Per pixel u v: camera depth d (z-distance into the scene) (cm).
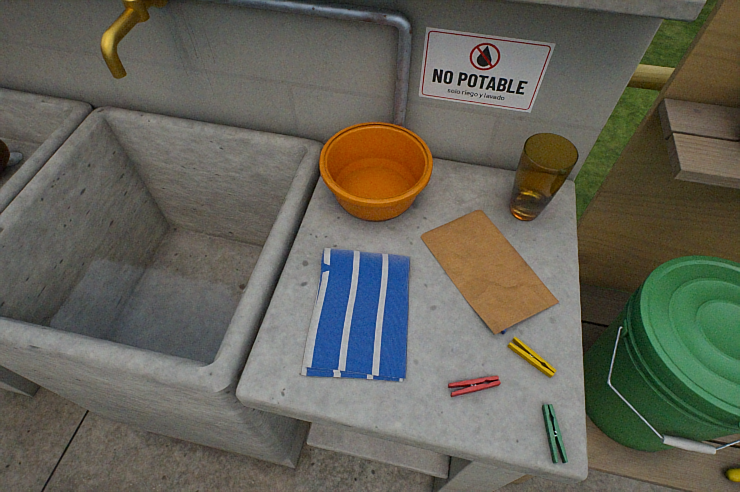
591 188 209.1
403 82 77.3
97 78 95.9
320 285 73.9
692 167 67.2
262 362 67.1
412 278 75.5
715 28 66.6
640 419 88.5
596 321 118.9
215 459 139.7
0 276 81.7
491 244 79.4
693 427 80.0
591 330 117.5
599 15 64.2
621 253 111.6
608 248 111.1
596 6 55.0
